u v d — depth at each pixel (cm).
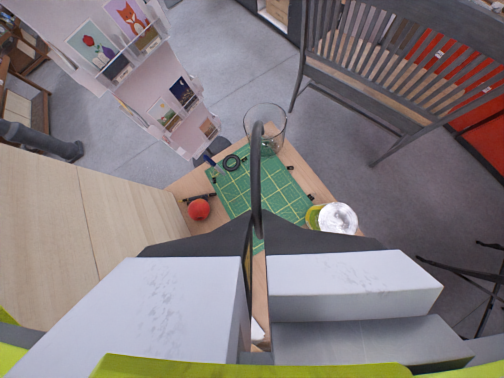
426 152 119.1
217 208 42.5
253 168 8.2
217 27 203.6
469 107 55.7
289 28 156.4
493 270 92.2
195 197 43.0
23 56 258.6
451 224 104.1
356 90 93.8
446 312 92.3
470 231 100.7
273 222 7.0
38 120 208.0
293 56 167.1
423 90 65.6
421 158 118.8
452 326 89.7
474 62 44.7
